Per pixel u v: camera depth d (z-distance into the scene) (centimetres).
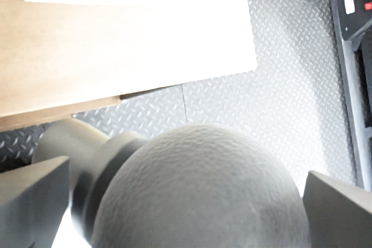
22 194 6.8
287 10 170.3
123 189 8.1
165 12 45.3
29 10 37.6
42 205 7.8
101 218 8.3
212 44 48.4
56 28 38.8
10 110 36.1
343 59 181.8
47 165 8.3
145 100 132.3
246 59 51.1
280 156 161.9
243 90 154.4
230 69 49.6
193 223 7.4
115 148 9.6
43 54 38.0
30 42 37.5
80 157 9.9
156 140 8.9
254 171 8.3
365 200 8.4
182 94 140.4
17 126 102.5
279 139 162.3
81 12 40.2
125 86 42.1
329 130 178.5
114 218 7.9
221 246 7.3
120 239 7.6
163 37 45.0
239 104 152.9
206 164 8.0
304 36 174.6
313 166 171.4
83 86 39.8
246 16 51.6
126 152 9.7
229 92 150.8
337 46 183.5
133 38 43.0
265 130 158.8
